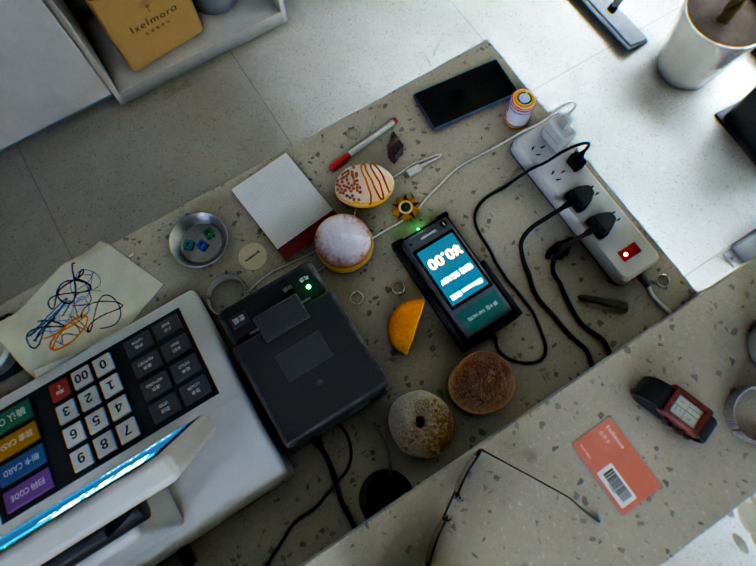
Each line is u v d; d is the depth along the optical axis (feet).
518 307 2.629
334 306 2.279
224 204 2.919
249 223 2.886
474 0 6.940
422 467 2.524
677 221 6.036
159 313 2.652
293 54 6.720
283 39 6.787
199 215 2.842
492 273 2.679
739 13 5.914
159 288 2.783
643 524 1.936
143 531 1.888
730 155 6.270
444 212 2.812
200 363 2.503
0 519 2.289
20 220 6.100
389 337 2.603
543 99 6.506
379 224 2.879
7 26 4.932
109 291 2.781
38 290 2.785
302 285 2.348
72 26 5.502
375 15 6.883
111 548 1.840
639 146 6.312
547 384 2.630
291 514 2.469
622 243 2.723
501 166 2.973
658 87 6.543
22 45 5.159
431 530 1.936
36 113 5.878
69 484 2.322
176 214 2.905
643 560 1.903
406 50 6.725
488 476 1.987
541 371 2.648
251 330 2.295
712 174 6.201
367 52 6.721
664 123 6.398
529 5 6.911
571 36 6.768
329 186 2.946
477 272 2.657
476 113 3.071
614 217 2.671
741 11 5.922
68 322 2.735
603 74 6.602
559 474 1.987
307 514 2.455
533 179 2.911
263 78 6.622
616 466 1.991
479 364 2.517
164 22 6.130
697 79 6.260
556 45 6.730
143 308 2.755
